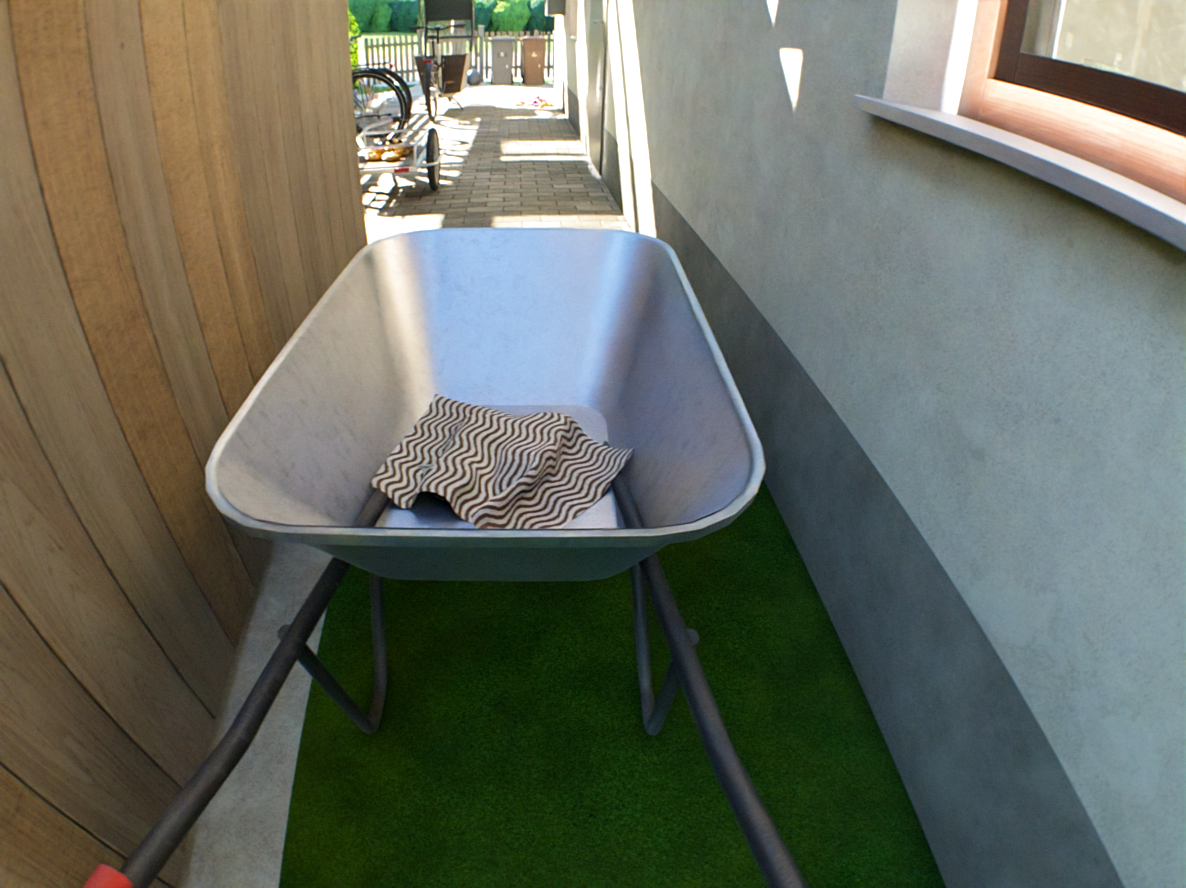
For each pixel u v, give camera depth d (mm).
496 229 1220
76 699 529
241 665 988
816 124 1102
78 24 500
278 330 1293
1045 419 611
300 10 1256
